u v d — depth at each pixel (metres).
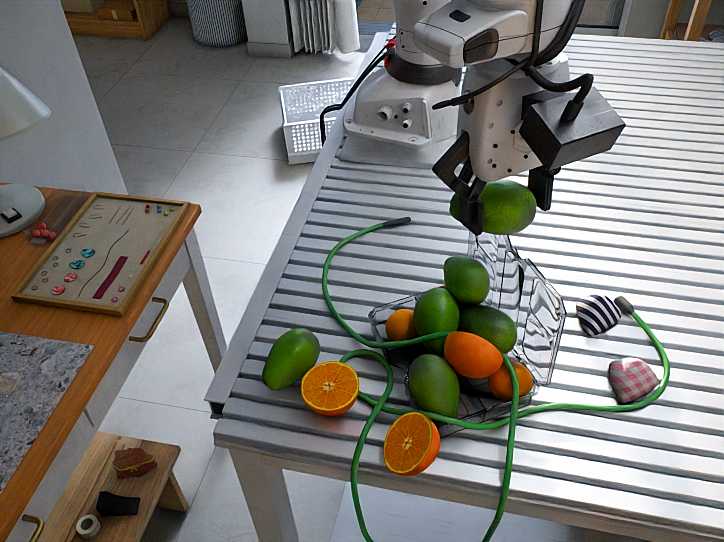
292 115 2.900
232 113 3.016
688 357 0.861
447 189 1.134
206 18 3.377
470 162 0.644
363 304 0.962
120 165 2.762
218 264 2.314
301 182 2.628
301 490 1.704
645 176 1.137
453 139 1.211
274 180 2.645
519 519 1.385
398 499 1.427
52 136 1.657
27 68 1.542
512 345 0.811
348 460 0.780
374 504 1.421
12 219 1.309
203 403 1.906
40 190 1.413
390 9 3.730
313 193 1.142
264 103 3.066
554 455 0.770
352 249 1.033
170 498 1.635
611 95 1.321
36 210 1.338
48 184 1.664
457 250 1.022
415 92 1.155
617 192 1.105
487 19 0.525
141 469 1.461
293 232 1.072
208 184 2.644
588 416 0.805
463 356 0.775
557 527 1.370
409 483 0.797
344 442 0.793
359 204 1.119
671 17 2.841
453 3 0.562
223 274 2.277
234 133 2.898
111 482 1.466
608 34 3.265
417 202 1.108
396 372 0.863
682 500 0.738
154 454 1.511
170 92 3.174
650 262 0.988
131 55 3.463
